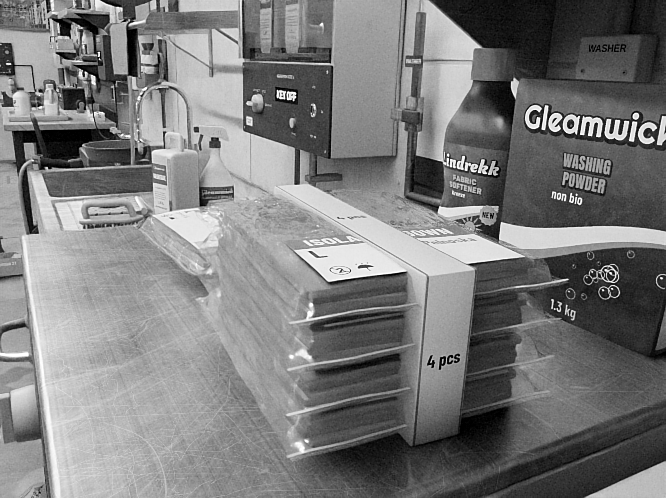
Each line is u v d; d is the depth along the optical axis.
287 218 0.495
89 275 0.684
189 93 2.444
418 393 0.382
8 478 1.956
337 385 0.382
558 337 0.564
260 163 1.834
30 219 4.043
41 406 0.432
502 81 0.682
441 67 1.037
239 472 0.365
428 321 0.369
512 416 0.434
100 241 0.810
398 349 0.389
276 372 0.416
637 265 0.525
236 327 0.521
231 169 2.084
